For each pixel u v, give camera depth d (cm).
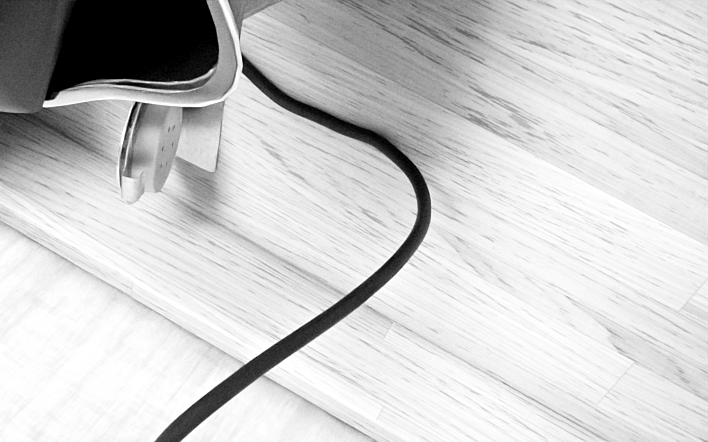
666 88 35.9
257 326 47.2
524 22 36.8
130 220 49.9
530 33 37.0
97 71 21.7
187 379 45.8
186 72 19.0
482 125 40.5
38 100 19.8
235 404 45.6
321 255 49.9
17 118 53.0
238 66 17.4
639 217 39.8
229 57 17.4
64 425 42.0
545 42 36.9
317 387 45.7
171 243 49.6
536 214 42.1
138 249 48.6
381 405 45.9
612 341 44.6
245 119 46.4
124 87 19.2
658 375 44.6
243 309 47.8
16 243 48.8
